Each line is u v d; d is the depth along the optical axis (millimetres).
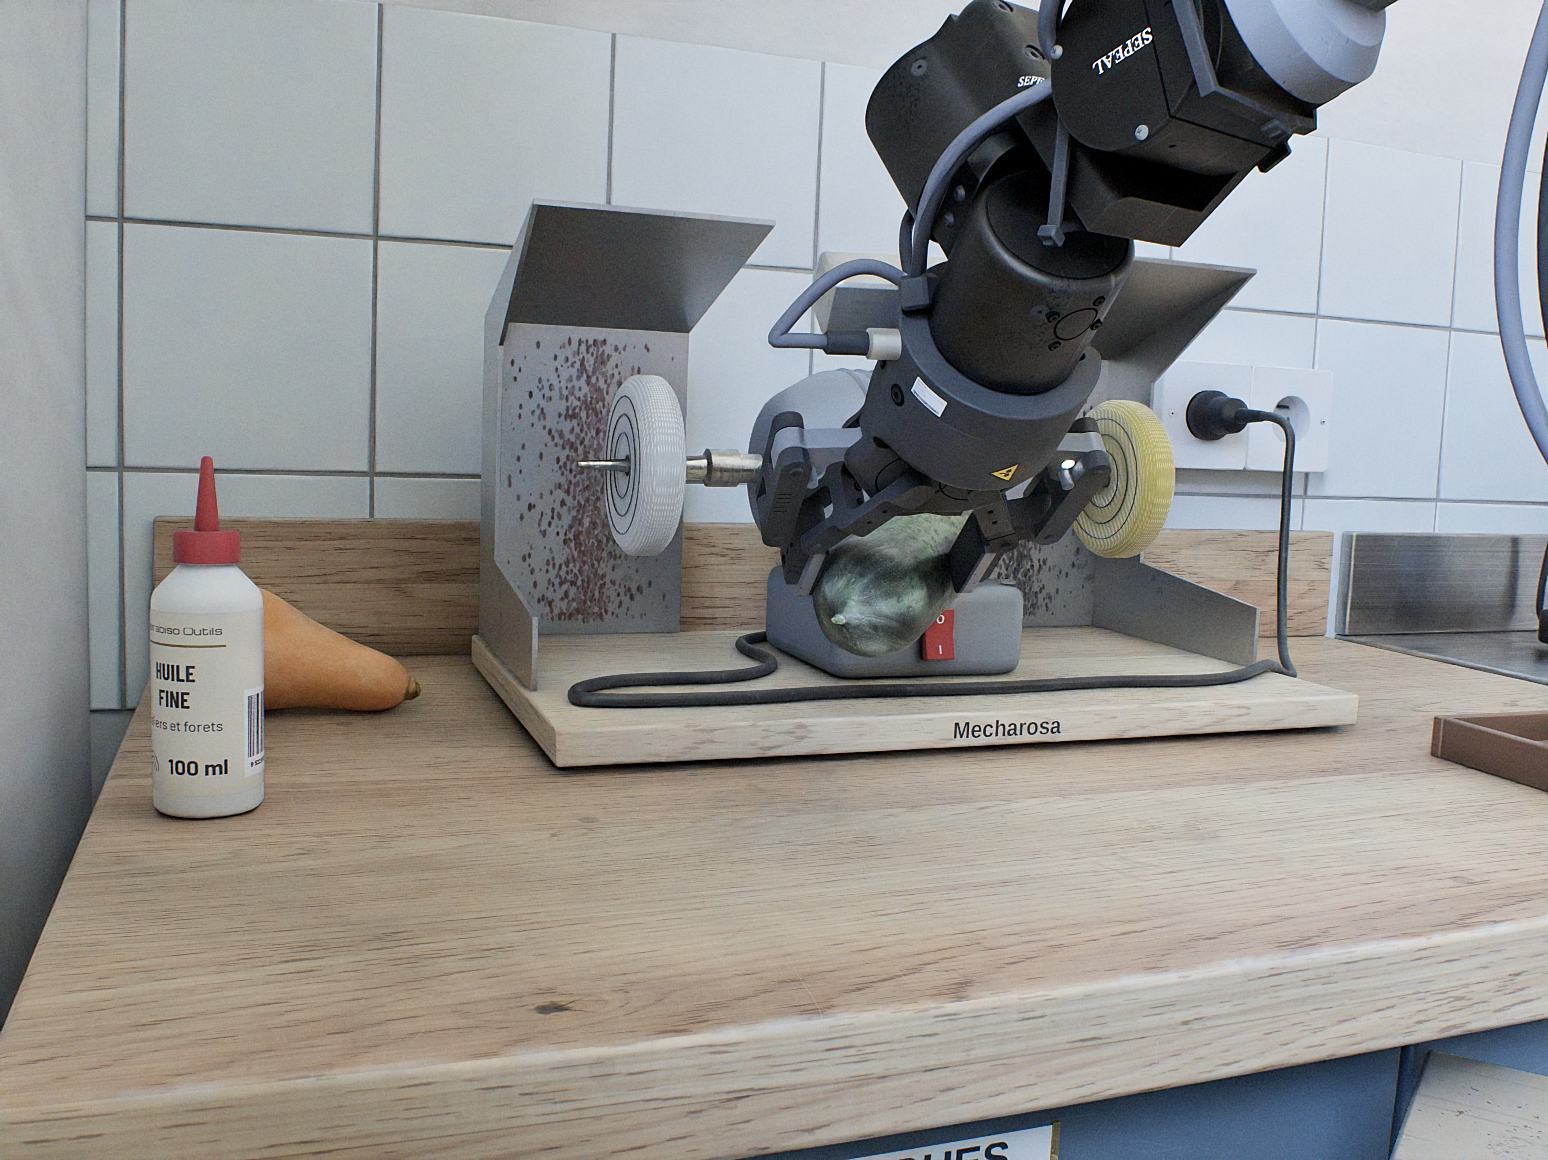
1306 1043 437
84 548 828
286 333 864
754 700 680
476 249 899
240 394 859
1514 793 645
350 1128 331
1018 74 432
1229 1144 469
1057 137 414
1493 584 1228
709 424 969
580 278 784
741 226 732
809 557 583
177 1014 356
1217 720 738
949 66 455
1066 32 401
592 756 618
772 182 965
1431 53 1161
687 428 964
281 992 373
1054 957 422
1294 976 431
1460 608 1216
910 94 460
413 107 875
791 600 810
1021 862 516
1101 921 456
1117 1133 451
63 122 722
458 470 912
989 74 442
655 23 926
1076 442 548
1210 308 885
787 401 768
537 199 689
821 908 459
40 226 655
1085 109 396
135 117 819
